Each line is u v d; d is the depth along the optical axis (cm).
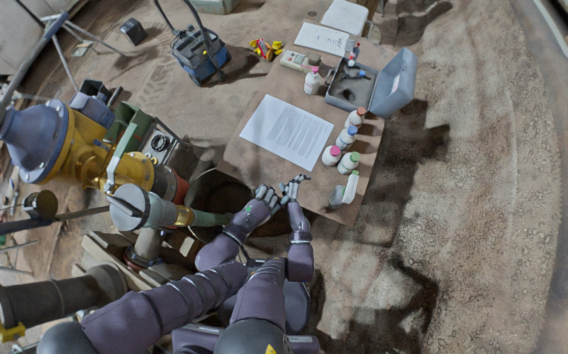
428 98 136.9
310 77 83.0
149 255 121.9
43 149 37.5
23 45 137.6
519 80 58.8
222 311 118.5
